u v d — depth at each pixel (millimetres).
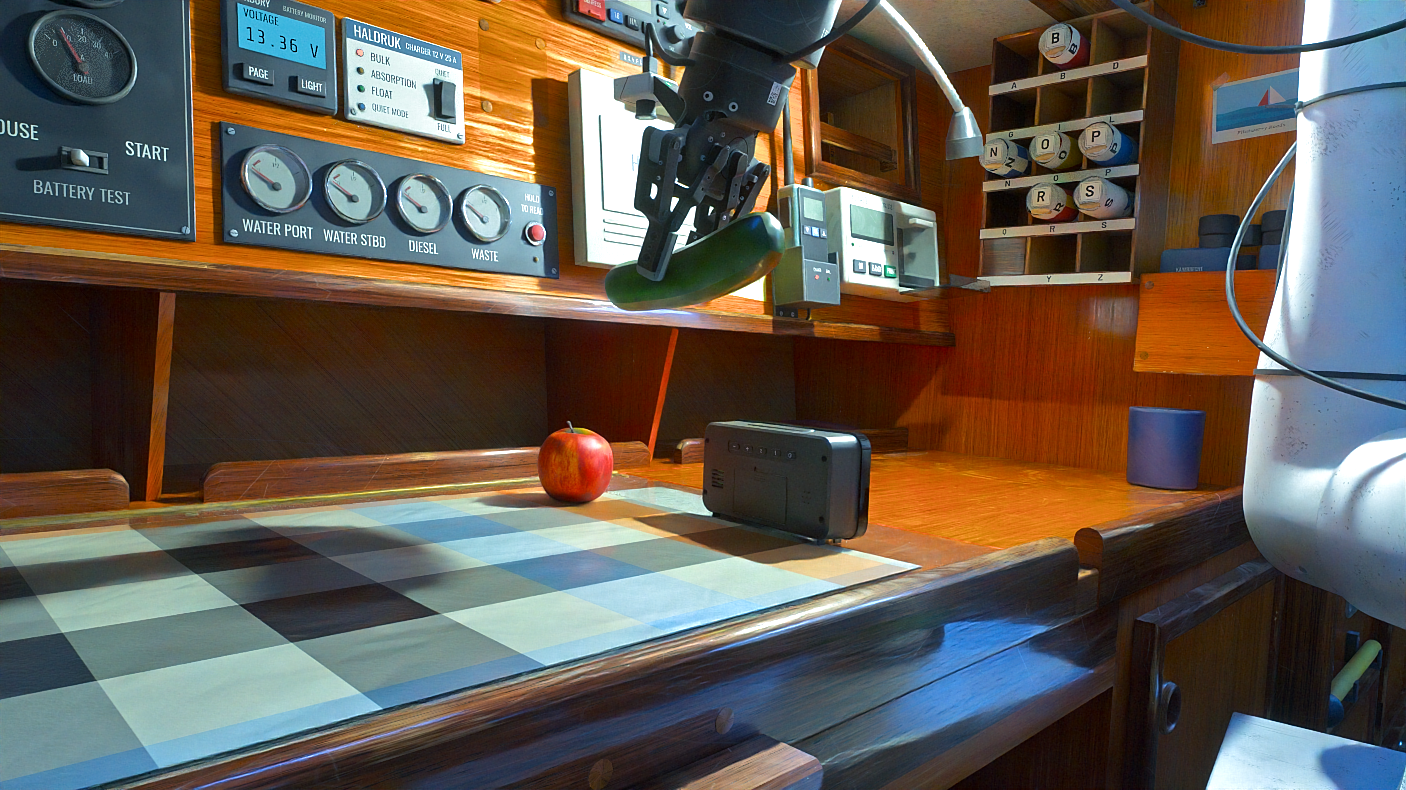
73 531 555
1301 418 629
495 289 776
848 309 1160
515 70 808
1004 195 1221
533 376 1172
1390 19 599
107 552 507
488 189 773
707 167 612
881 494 881
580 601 451
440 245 742
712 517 715
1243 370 985
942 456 1268
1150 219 1078
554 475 718
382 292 697
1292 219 670
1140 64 1041
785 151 1049
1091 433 1195
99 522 598
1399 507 528
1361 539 552
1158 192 1090
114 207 577
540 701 274
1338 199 625
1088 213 1056
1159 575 683
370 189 700
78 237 565
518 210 799
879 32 1187
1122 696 703
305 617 406
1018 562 506
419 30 741
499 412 1132
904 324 1255
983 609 478
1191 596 787
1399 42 597
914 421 1391
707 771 316
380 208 700
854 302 1170
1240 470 1068
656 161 588
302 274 654
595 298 861
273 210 643
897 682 421
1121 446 1167
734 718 338
